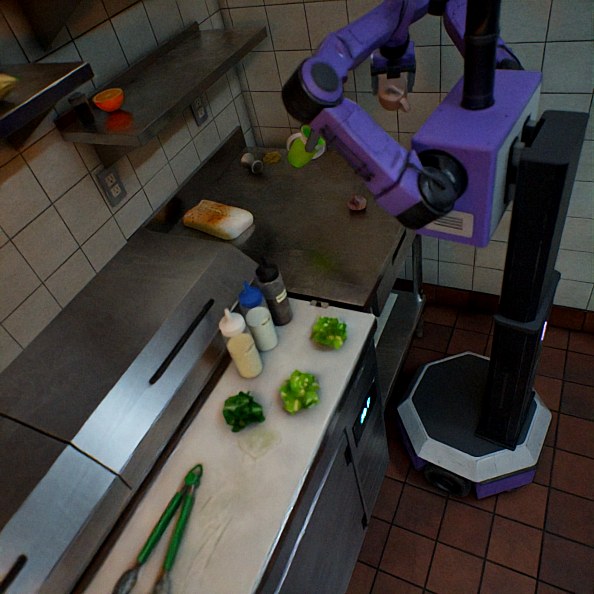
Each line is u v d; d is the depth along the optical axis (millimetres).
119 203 1583
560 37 1460
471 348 2239
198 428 1119
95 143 1312
